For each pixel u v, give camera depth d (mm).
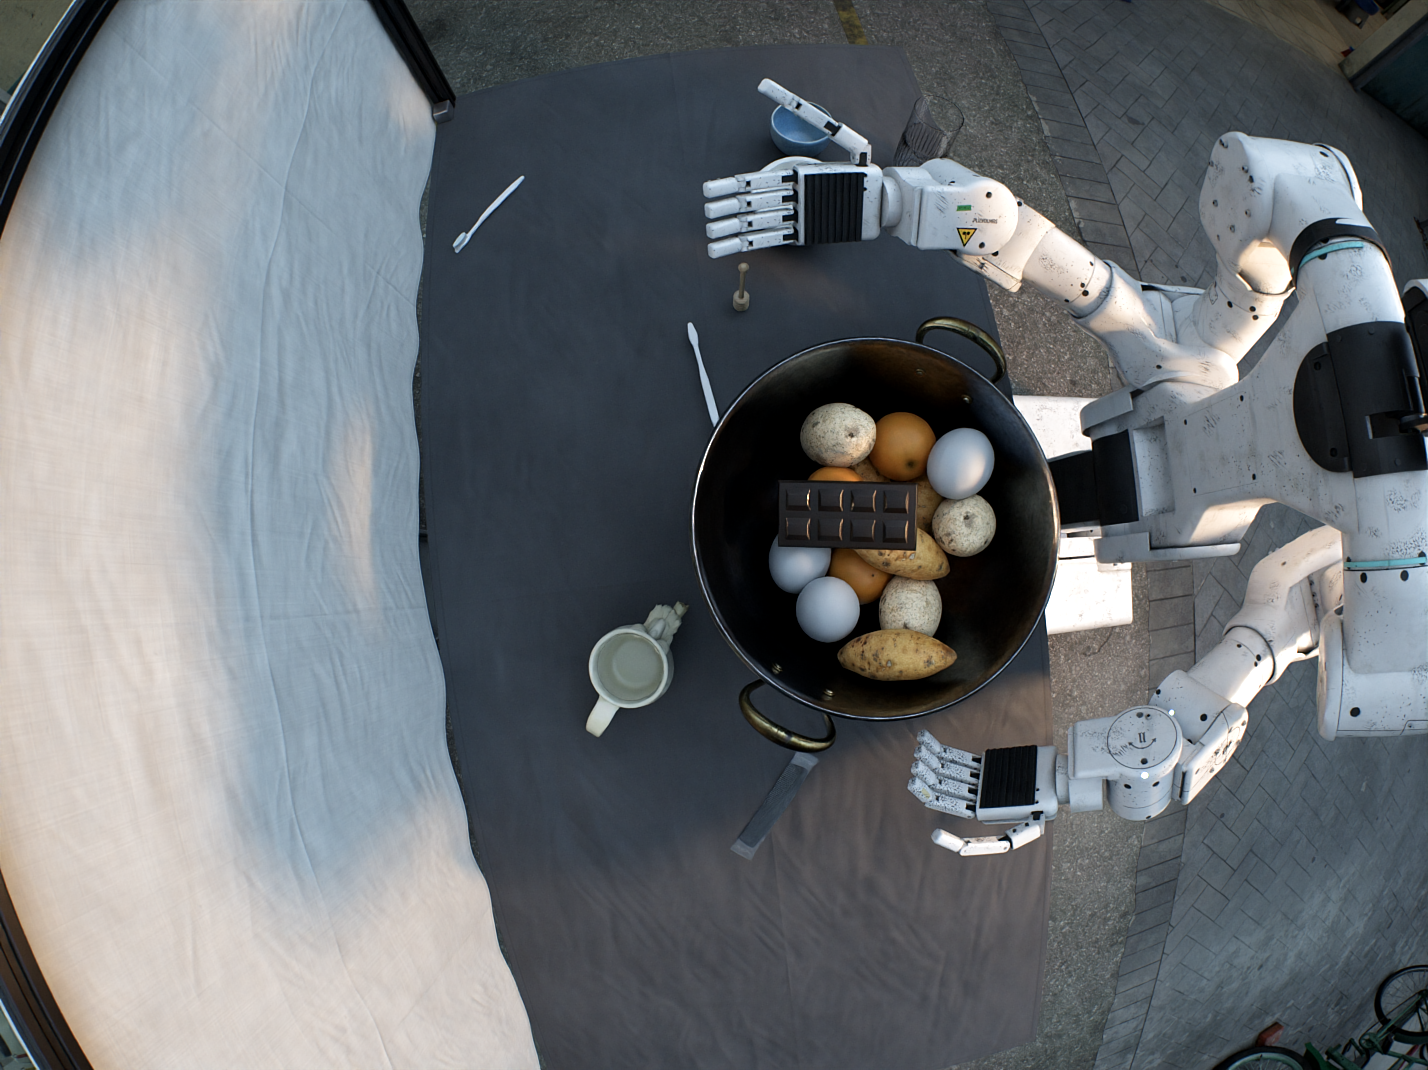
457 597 769
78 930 162
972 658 570
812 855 758
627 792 761
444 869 667
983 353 782
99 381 249
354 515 610
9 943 98
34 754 172
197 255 336
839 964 752
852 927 754
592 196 789
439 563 770
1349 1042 1340
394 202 691
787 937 754
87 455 243
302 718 456
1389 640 277
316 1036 334
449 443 776
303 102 436
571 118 795
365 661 585
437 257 786
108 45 156
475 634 767
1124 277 562
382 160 654
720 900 756
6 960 89
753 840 756
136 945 203
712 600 531
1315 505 348
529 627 768
